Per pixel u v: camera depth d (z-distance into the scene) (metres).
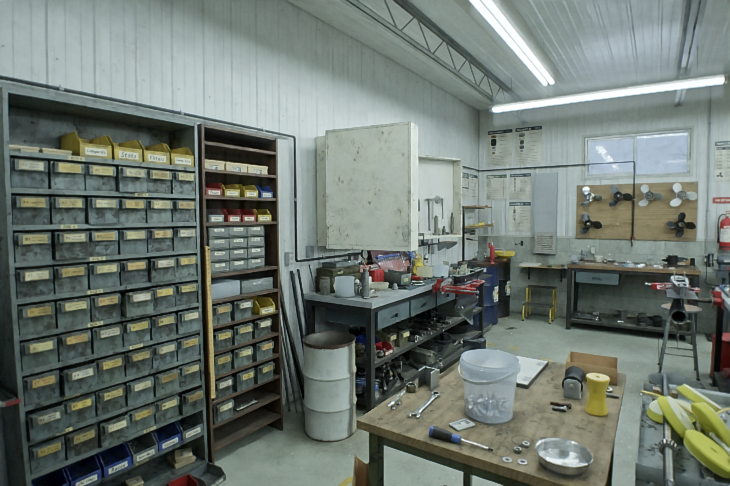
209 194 2.551
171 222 2.355
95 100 2.262
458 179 5.270
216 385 2.624
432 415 1.500
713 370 3.759
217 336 2.580
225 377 2.754
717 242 5.271
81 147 1.970
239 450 2.820
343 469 2.606
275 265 3.027
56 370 1.904
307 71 3.637
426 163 5.096
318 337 3.231
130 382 2.183
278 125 3.383
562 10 3.566
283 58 3.402
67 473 1.961
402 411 1.533
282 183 3.432
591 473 1.137
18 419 1.796
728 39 4.058
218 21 2.888
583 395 1.646
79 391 1.953
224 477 2.484
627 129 5.874
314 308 3.661
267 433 3.049
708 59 4.608
